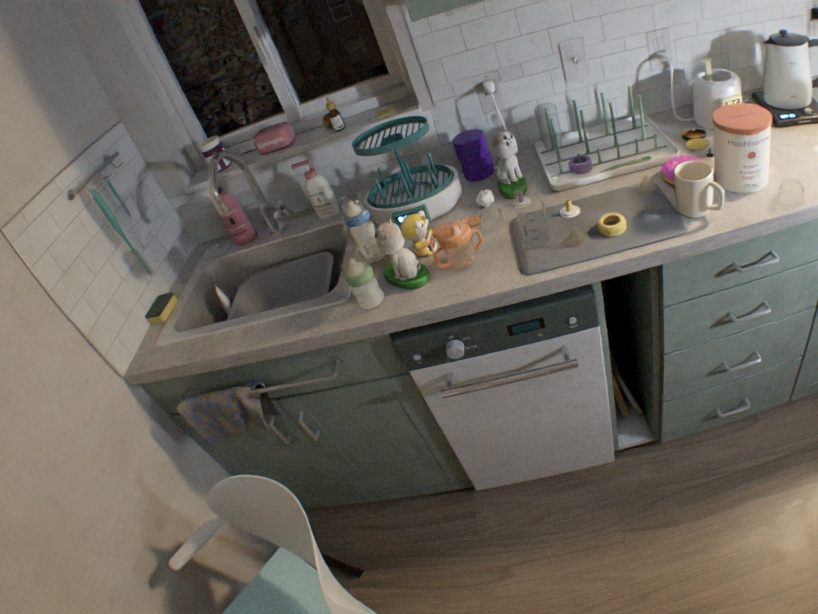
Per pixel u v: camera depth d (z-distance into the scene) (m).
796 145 1.074
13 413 0.790
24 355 0.865
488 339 1.077
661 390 1.278
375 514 1.622
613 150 1.292
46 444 0.849
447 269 1.109
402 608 1.321
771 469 1.300
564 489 1.506
